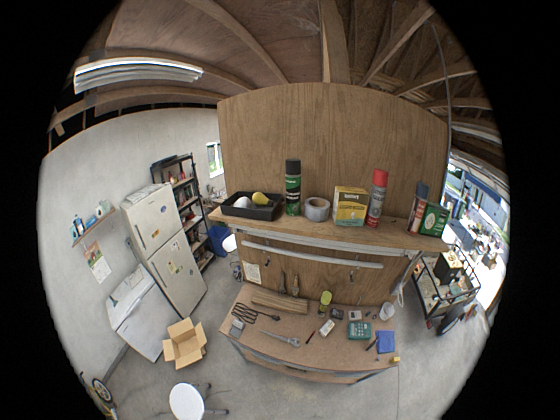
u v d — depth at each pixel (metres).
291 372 0.935
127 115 0.841
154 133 1.367
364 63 1.606
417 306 1.164
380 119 0.387
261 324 0.810
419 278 1.093
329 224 0.511
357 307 0.807
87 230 0.451
